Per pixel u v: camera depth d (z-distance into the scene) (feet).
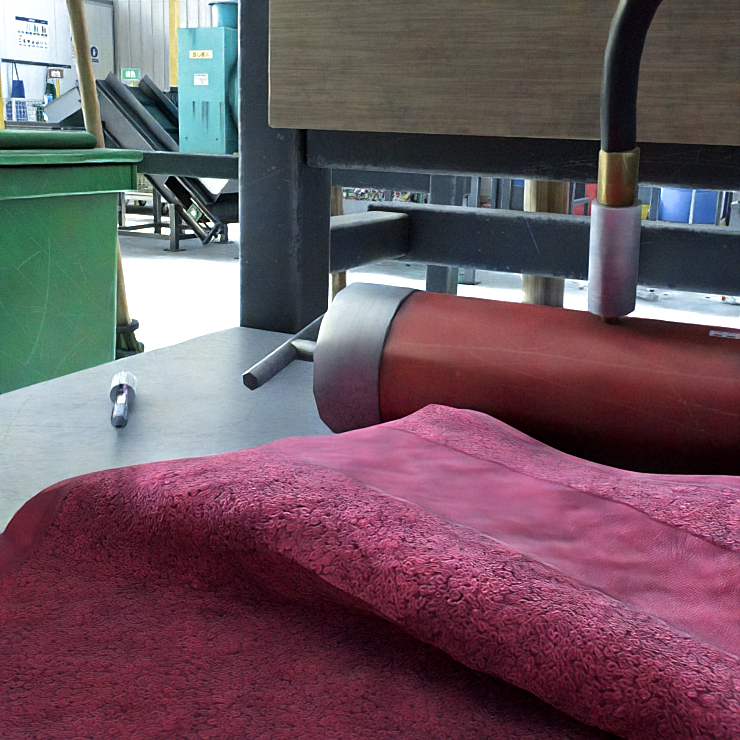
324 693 0.580
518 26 1.266
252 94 1.594
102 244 4.752
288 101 1.453
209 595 0.694
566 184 2.029
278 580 0.664
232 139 21.484
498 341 0.947
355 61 1.387
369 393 1.001
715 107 1.177
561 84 1.257
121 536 0.722
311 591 0.660
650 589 0.617
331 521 0.649
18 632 0.636
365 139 1.534
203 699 0.569
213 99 21.113
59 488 0.782
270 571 0.658
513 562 0.613
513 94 1.290
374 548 0.621
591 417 0.896
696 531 0.675
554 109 1.269
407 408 0.988
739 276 1.792
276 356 1.101
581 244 1.918
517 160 1.426
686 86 1.187
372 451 0.795
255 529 0.653
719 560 0.646
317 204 1.664
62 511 0.762
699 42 1.168
